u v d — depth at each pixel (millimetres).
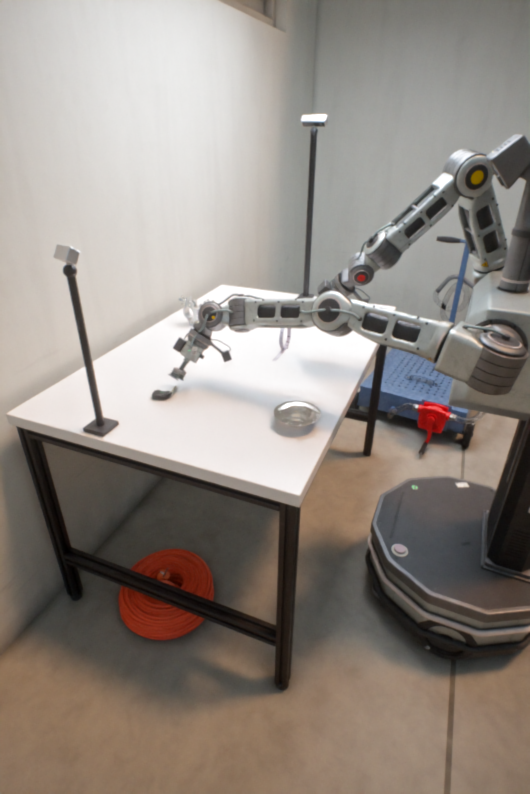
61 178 1264
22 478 1335
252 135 2289
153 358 1472
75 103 1261
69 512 1551
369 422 2133
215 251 2157
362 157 3051
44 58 1148
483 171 1097
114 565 1399
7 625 1389
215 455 1039
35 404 1229
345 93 2923
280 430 1124
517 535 1257
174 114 1676
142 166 1566
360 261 1250
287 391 1289
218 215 2119
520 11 2457
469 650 1297
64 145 1253
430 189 1182
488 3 2489
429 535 1449
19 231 1174
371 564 1548
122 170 1480
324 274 3506
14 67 1081
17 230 1168
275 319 1149
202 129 1864
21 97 1111
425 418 2228
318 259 3471
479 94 2678
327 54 2865
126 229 1550
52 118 1202
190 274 1987
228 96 2005
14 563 1368
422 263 3211
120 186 1485
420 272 3243
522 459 1175
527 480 1175
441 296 3263
